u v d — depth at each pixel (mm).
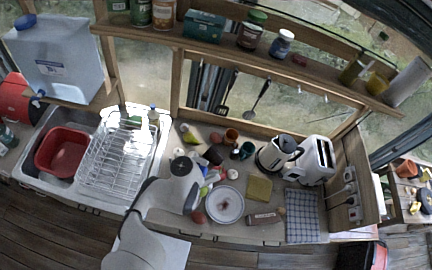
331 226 967
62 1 2563
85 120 1159
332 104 3769
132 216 464
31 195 1429
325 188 1121
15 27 514
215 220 894
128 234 398
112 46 800
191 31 585
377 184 1225
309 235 932
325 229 971
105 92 872
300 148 979
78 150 1099
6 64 1030
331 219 986
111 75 922
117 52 3204
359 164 891
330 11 4476
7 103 858
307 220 979
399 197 1178
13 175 777
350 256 1499
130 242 371
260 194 1015
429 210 1078
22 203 1365
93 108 813
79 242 1352
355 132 969
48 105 1038
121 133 1032
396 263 1678
